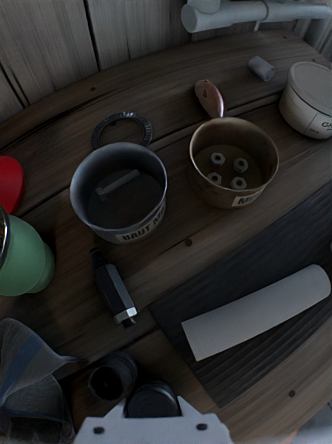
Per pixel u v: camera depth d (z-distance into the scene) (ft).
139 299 0.852
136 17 1.037
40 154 0.994
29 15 0.681
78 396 0.699
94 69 1.195
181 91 1.204
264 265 0.930
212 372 0.782
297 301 0.768
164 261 0.908
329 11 1.317
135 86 1.187
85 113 1.095
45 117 1.067
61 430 0.567
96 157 0.841
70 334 0.774
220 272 0.905
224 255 0.941
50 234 0.882
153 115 1.127
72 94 1.134
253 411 0.755
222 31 1.439
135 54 1.271
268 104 1.244
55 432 0.556
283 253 0.957
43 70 0.984
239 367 0.798
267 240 0.967
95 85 1.168
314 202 1.053
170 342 0.814
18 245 0.583
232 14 1.042
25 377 0.563
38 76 0.993
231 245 0.957
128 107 1.131
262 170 1.051
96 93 1.148
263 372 0.797
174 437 0.308
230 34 1.499
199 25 1.018
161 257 0.911
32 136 1.022
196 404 0.747
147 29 1.149
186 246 0.936
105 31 1.014
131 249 0.907
